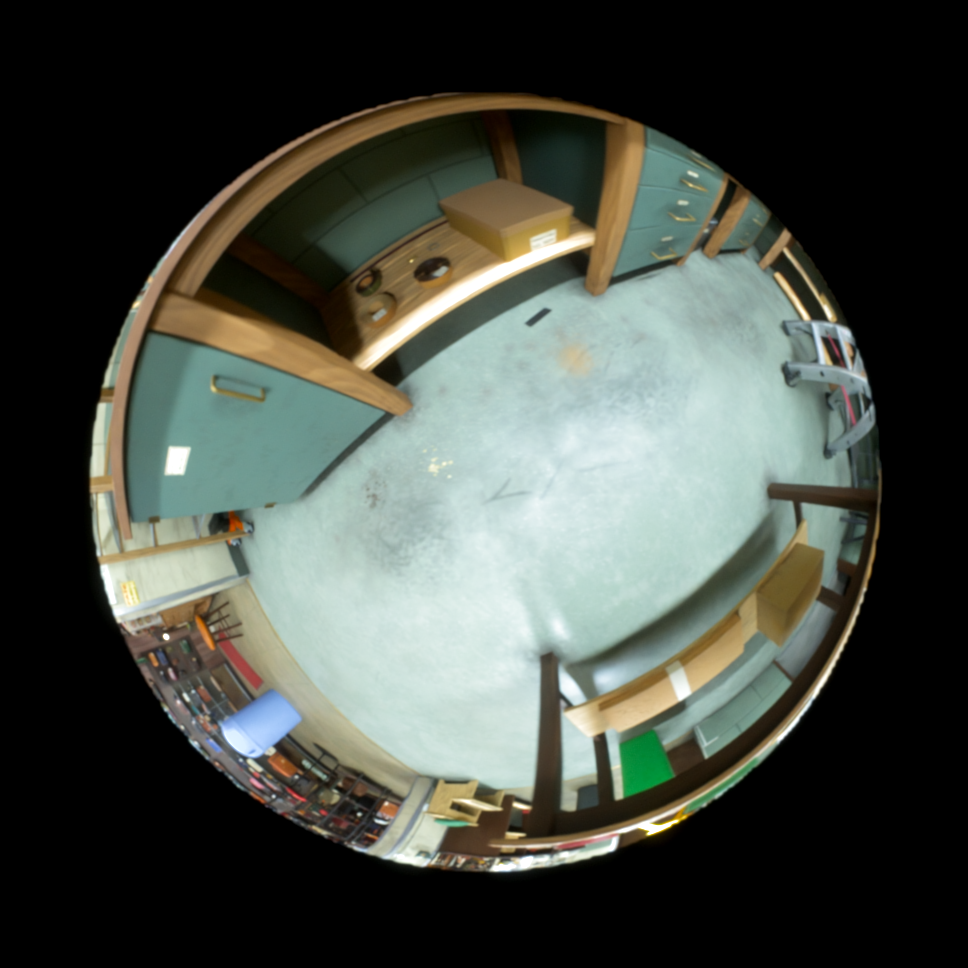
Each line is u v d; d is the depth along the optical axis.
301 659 1.041
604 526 0.728
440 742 0.884
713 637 0.456
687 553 0.671
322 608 0.953
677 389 0.662
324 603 0.947
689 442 0.663
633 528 0.711
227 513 1.114
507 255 0.478
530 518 0.770
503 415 0.775
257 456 0.473
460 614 0.822
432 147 0.212
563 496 0.750
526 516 0.772
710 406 0.637
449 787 0.818
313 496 0.927
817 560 0.230
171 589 0.450
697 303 0.607
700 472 0.657
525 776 0.802
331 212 0.332
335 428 0.636
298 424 0.506
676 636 0.673
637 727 0.686
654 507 0.695
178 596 0.482
